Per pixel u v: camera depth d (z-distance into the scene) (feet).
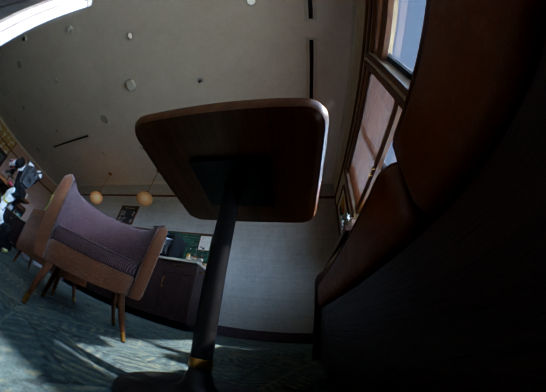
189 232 11.103
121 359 1.427
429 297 0.434
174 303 6.940
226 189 2.276
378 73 4.350
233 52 6.617
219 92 8.123
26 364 0.364
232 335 7.608
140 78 7.424
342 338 1.274
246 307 8.417
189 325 6.676
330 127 9.107
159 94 8.186
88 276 2.263
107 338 1.981
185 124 1.788
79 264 2.225
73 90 7.421
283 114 1.639
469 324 0.247
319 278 2.857
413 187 0.519
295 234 10.428
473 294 0.266
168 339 3.715
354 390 0.768
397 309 0.609
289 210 2.845
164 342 3.230
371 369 0.670
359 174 7.318
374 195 0.847
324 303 2.200
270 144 1.923
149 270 3.151
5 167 9.201
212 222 11.415
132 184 14.222
